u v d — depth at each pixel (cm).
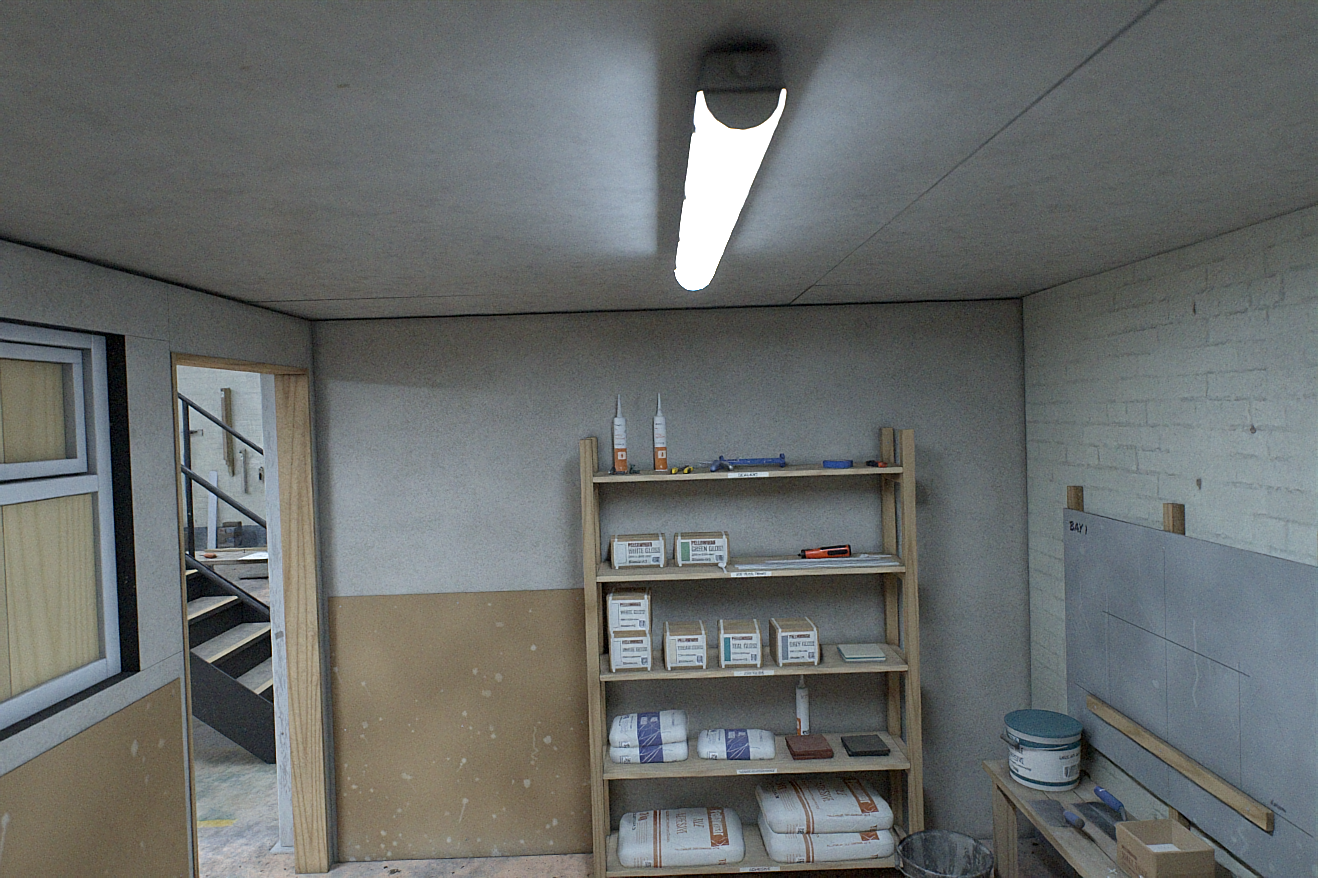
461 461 339.8
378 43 93.3
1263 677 203.3
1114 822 256.6
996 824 298.7
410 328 338.4
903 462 308.8
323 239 192.3
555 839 343.0
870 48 98.7
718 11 88.4
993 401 340.8
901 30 94.3
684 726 318.1
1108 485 280.1
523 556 340.8
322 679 337.5
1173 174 158.9
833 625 342.4
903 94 113.7
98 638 214.7
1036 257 246.2
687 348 339.4
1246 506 214.5
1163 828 234.6
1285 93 117.4
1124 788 276.2
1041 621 332.9
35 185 142.1
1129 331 264.8
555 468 340.1
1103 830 252.7
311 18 87.1
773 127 106.7
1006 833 298.0
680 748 317.5
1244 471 214.9
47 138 119.8
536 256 220.4
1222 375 222.0
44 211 158.7
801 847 309.3
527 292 283.8
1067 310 304.0
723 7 87.6
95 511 214.0
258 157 131.3
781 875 323.2
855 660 315.9
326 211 165.7
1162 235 218.7
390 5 84.9
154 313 231.7
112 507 218.9
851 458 340.9
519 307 320.9
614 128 123.5
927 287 301.6
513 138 126.4
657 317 339.1
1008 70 106.6
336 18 87.2
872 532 341.6
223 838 366.1
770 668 311.8
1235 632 212.7
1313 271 190.4
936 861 301.3
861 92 112.5
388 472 339.7
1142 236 219.3
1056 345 313.2
